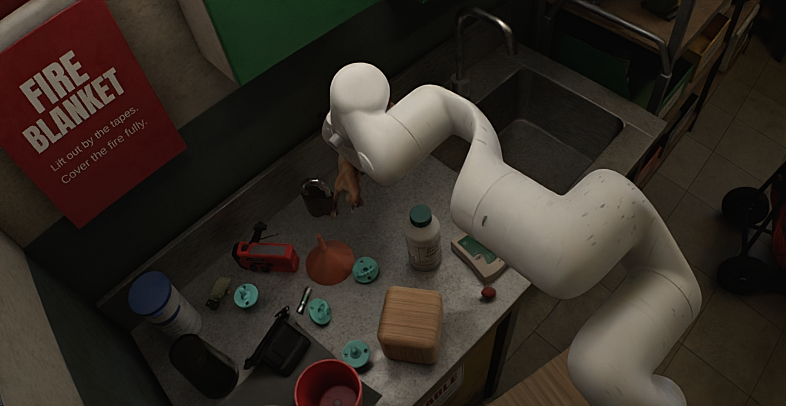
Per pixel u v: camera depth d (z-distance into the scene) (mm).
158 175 814
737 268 1584
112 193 702
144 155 710
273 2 633
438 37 1159
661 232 444
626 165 1045
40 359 495
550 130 1360
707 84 1989
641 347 412
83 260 782
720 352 1580
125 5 610
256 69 678
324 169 1104
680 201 1987
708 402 1484
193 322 891
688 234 1888
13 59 490
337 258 945
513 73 1262
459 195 494
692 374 1553
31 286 618
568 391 935
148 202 828
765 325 1605
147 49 674
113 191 701
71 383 531
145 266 878
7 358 421
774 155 2071
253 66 671
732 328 1624
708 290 1731
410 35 1085
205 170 887
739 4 1641
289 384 839
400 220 1025
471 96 1223
